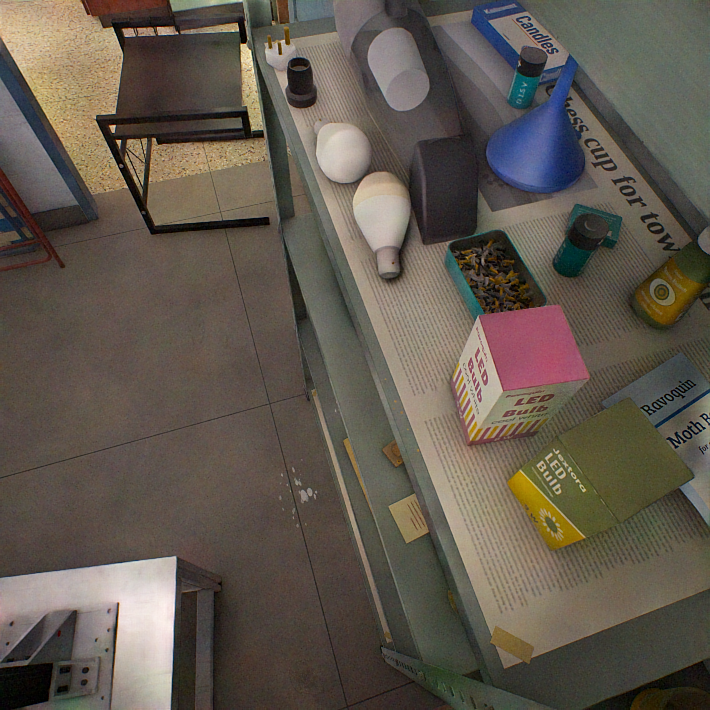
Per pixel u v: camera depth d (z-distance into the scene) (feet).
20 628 3.407
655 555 1.348
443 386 1.560
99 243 6.915
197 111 5.529
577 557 1.341
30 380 5.959
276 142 2.968
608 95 0.397
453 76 2.261
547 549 1.349
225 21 6.397
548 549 1.349
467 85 2.235
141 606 3.515
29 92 5.619
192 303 6.508
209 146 7.835
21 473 5.458
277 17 9.355
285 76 2.232
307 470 5.551
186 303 6.506
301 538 5.225
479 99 2.193
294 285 4.181
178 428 5.735
